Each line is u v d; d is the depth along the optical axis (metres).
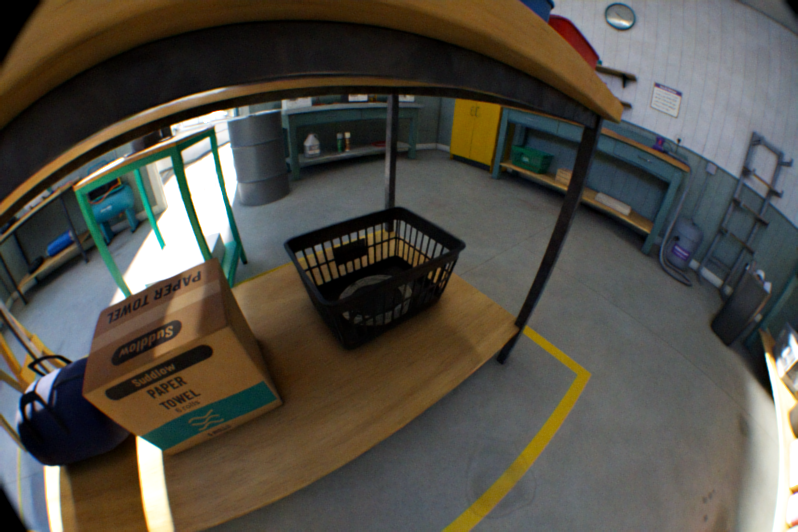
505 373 0.842
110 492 0.165
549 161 2.393
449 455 0.616
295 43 0.084
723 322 0.883
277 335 0.668
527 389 0.789
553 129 1.943
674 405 0.648
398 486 0.538
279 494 0.348
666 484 0.407
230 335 0.342
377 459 0.596
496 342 0.707
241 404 0.422
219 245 0.987
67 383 0.184
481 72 0.161
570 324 1.037
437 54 0.132
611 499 0.438
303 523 0.419
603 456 0.561
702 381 0.703
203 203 1.916
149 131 0.369
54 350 0.448
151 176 1.565
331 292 0.819
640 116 1.559
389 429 0.498
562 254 1.519
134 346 0.257
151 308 0.327
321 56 0.096
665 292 1.276
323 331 0.699
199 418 0.357
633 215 1.859
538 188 2.642
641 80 1.361
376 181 2.323
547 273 0.614
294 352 0.632
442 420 0.703
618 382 0.782
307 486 0.505
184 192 0.564
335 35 0.092
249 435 0.434
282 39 0.079
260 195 1.799
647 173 1.751
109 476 0.195
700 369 0.761
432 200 2.017
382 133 3.142
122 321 0.286
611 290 1.254
